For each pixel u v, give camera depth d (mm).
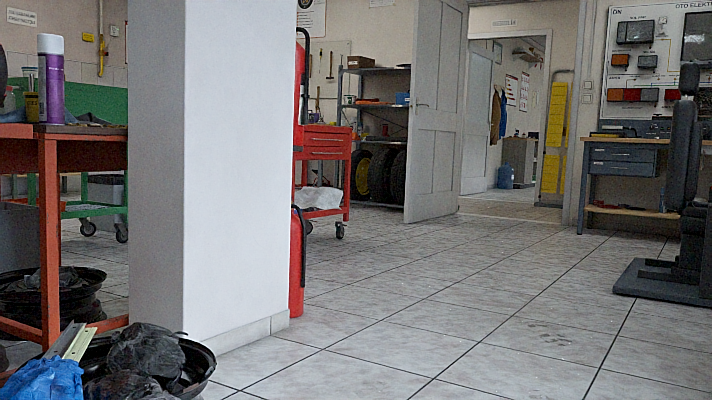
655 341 2155
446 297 2656
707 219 2610
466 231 4731
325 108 6634
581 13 5142
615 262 3665
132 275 1807
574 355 1973
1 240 2321
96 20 6580
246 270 1918
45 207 1606
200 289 1748
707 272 2624
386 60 6186
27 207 2505
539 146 7227
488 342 2069
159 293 1748
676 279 2950
